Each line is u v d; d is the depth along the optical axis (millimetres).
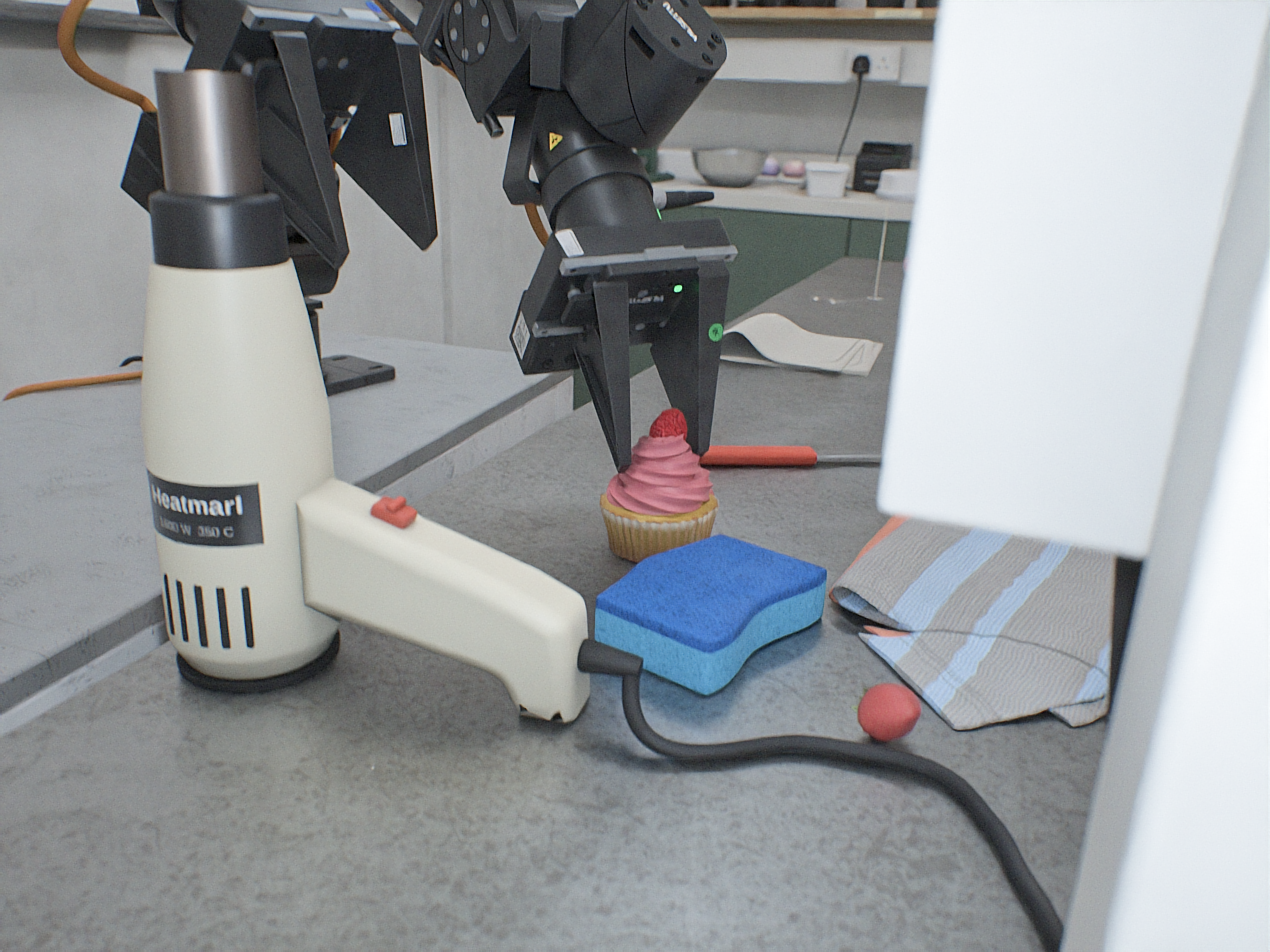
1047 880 345
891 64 2848
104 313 1599
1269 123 143
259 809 364
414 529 420
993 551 554
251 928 314
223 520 403
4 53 1392
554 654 405
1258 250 134
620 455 547
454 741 406
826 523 628
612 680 452
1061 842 363
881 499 213
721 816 369
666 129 554
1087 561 542
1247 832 144
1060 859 355
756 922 323
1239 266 146
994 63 181
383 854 345
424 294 2379
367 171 552
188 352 386
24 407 817
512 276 2740
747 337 989
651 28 508
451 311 2492
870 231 2666
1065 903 336
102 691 430
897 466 209
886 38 3052
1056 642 469
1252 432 129
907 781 392
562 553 574
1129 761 168
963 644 476
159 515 412
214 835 351
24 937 308
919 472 208
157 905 321
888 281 1485
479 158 2500
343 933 313
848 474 712
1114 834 171
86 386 878
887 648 479
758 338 1008
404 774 385
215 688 432
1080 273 186
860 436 794
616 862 345
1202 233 177
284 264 403
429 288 2394
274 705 425
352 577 417
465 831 357
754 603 467
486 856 346
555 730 415
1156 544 183
